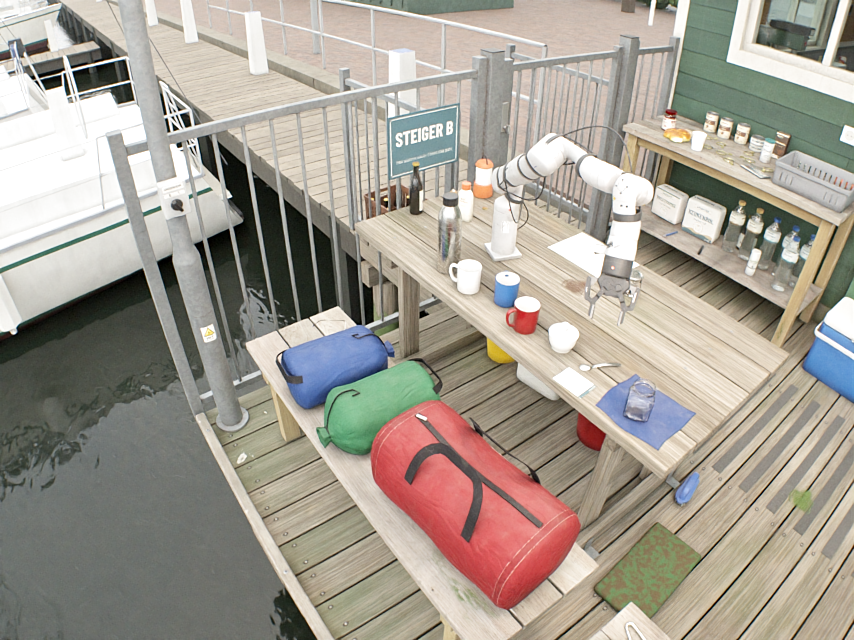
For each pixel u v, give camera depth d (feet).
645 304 6.184
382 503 5.309
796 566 5.919
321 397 6.103
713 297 10.460
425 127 7.822
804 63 8.390
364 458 5.749
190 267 6.335
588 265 6.827
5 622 8.410
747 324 9.773
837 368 8.135
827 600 5.514
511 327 5.880
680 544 6.234
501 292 6.041
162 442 12.030
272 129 6.548
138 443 11.980
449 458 4.442
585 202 14.102
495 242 6.871
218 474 11.385
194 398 7.779
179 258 6.258
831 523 6.337
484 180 8.134
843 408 7.965
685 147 9.348
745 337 5.693
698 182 11.085
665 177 11.506
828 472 6.998
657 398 5.013
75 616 8.657
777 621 5.397
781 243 9.931
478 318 6.006
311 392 6.011
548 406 8.285
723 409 4.872
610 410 4.914
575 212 14.459
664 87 10.753
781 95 8.884
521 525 4.136
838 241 8.726
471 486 4.499
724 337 5.700
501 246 6.850
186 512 10.602
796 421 7.811
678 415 4.834
